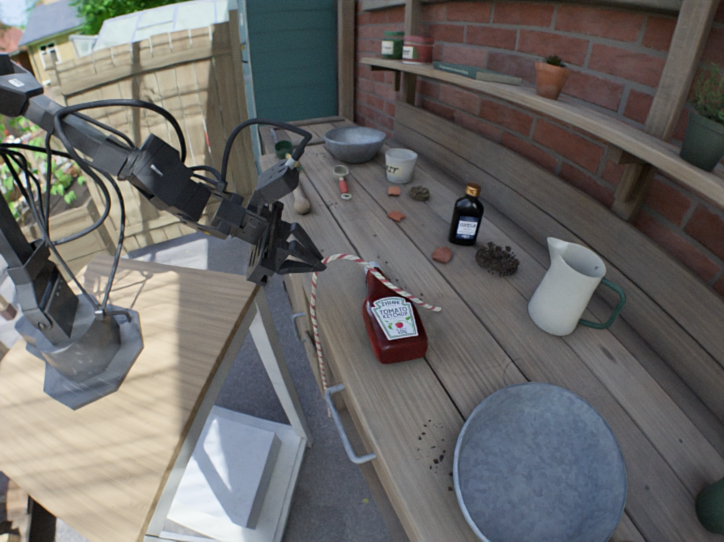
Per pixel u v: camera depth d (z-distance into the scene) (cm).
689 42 25.9
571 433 34.8
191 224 36.1
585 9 43.6
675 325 39.7
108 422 31.7
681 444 30.3
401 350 42.5
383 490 88.8
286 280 127.0
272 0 129.4
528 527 26.4
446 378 43.4
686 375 37.8
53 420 29.9
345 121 159.8
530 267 62.7
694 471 26.7
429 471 33.2
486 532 26.6
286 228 43.7
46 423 29.3
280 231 43.6
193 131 160.1
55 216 147.3
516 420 37.4
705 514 20.9
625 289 49.3
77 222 156.8
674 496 25.1
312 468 104.9
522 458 33.2
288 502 83.8
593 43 45.9
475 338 48.8
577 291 42.5
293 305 124.9
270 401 126.0
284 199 82.5
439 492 31.1
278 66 156.2
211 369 40.3
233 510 71.6
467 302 55.0
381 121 149.6
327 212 77.2
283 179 34.1
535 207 67.9
